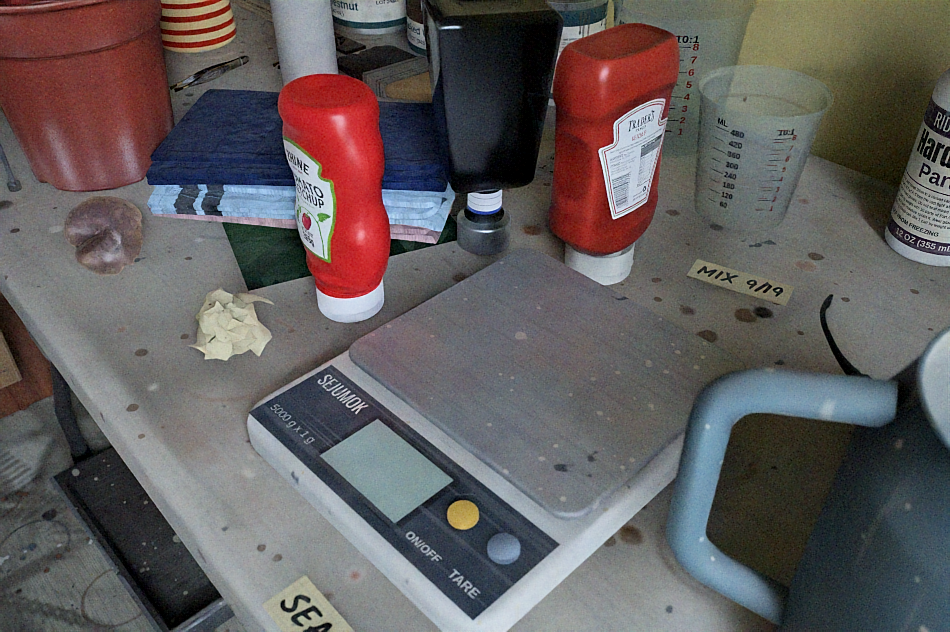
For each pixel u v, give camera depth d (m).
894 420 0.266
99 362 0.529
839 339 0.543
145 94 0.676
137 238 0.603
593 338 0.490
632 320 0.503
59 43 0.608
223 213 0.634
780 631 0.344
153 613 1.142
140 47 0.655
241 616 0.416
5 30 0.597
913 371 0.273
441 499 0.408
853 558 0.275
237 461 0.463
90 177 0.686
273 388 0.509
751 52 0.791
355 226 0.499
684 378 0.462
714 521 0.429
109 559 1.215
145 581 1.234
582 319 0.504
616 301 0.518
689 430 0.309
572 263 0.591
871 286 0.588
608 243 0.560
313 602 0.392
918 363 0.267
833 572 0.289
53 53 0.611
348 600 0.394
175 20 0.916
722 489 0.445
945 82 0.551
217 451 0.469
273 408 0.458
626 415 0.440
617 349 0.482
